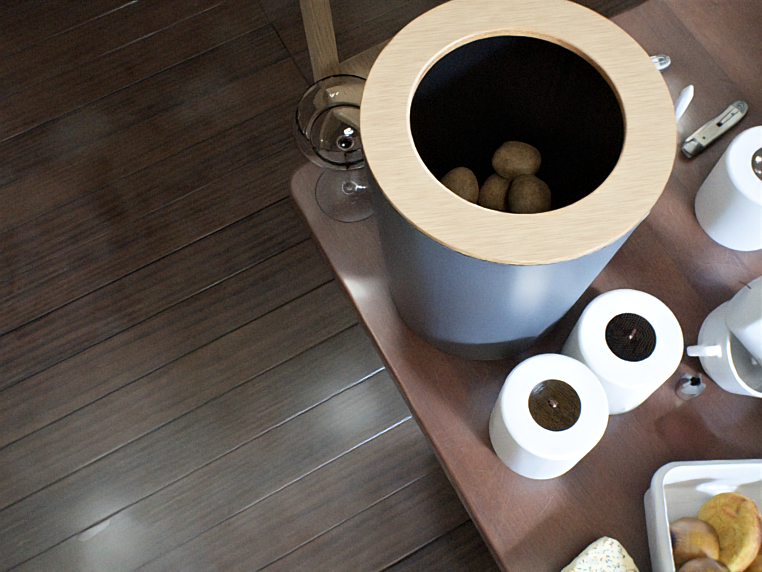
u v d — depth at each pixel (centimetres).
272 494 158.9
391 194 63.7
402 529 156.0
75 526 156.9
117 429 164.0
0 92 195.2
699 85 103.7
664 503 76.2
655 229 96.1
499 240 62.1
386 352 90.8
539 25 69.8
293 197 98.5
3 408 165.9
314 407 165.2
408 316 88.2
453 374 89.8
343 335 170.9
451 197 63.6
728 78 104.1
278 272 176.6
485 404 88.5
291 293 174.7
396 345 91.1
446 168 93.1
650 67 68.0
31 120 192.1
